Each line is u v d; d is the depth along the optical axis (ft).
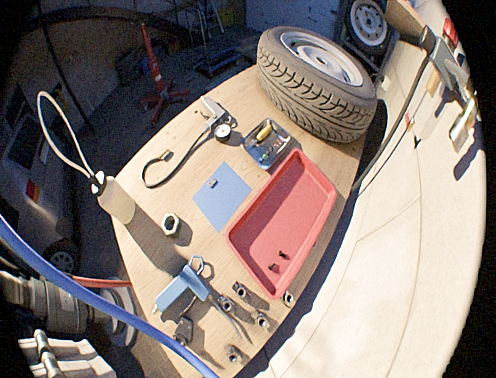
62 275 0.195
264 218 1.207
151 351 2.652
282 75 1.322
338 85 1.077
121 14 3.848
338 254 1.104
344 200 1.254
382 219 0.658
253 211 1.225
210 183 1.322
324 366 0.409
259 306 0.957
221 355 0.813
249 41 8.252
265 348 1.079
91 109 7.077
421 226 0.271
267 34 1.513
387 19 0.989
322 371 0.394
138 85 7.533
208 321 0.915
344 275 0.808
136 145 5.367
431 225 0.200
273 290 0.987
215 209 1.246
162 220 1.209
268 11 8.500
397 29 0.927
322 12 5.737
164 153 1.441
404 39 0.815
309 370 0.469
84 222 3.995
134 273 1.018
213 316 0.931
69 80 4.198
